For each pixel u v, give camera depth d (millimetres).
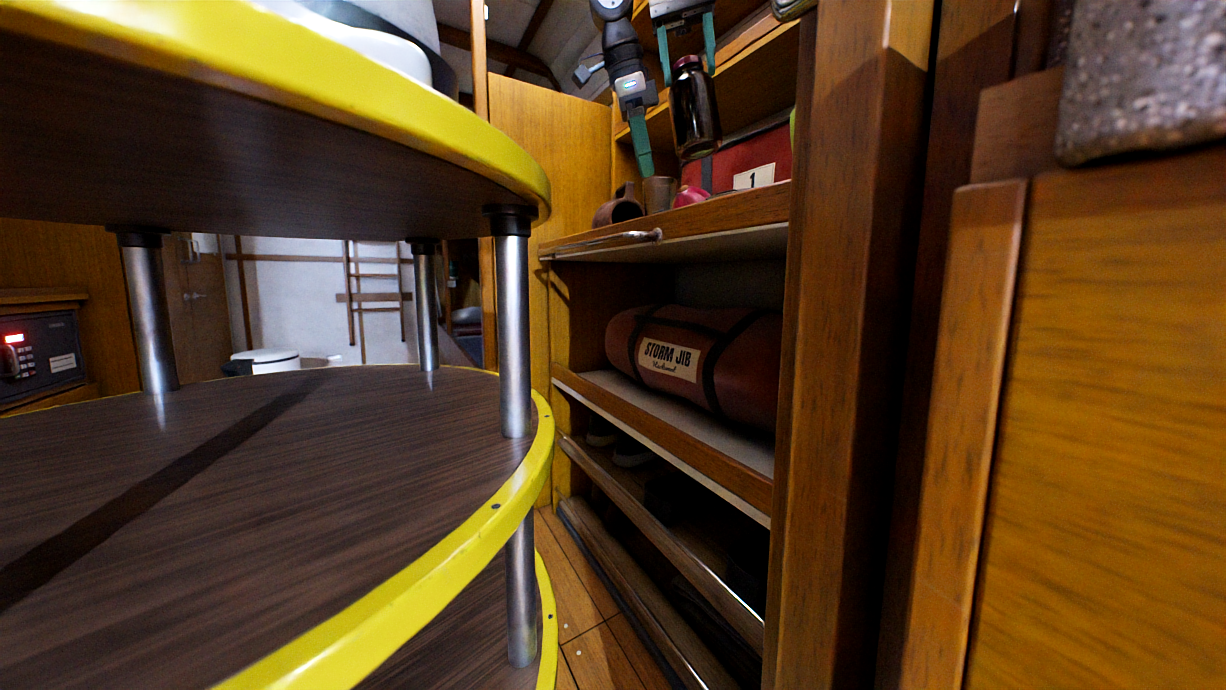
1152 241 101
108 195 256
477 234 474
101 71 102
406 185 227
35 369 1141
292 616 147
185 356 1701
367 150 165
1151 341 102
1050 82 128
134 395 423
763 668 308
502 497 229
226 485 240
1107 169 107
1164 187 99
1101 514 111
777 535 286
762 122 1045
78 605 152
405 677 330
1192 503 98
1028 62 163
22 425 336
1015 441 126
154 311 421
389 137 152
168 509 215
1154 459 103
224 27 102
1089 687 115
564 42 1804
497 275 300
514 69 2090
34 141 155
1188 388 98
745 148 712
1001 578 131
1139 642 107
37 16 83
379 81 136
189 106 123
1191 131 89
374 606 153
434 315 539
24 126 140
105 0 87
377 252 2619
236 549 183
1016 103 135
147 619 145
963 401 137
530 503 250
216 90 113
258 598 155
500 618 387
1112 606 110
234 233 471
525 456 282
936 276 192
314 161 181
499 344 308
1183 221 97
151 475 252
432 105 155
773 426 653
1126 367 106
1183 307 98
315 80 119
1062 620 119
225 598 155
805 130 249
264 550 182
